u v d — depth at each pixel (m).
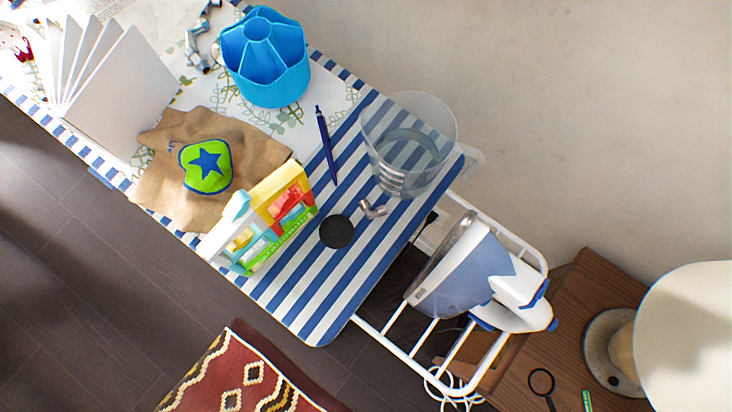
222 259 0.487
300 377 1.434
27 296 1.527
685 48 0.386
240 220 0.458
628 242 0.690
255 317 1.497
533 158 0.671
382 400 1.422
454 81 0.642
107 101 0.592
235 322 1.484
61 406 1.430
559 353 0.695
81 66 0.568
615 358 0.633
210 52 0.736
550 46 0.478
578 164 0.612
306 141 0.690
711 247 0.575
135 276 1.540
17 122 1.707
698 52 0.382
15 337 1.490
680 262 0.645
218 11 0.757
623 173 0.568
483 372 0.607
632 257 0.718
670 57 0.401
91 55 0.560
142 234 1.581
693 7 0.355
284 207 0.530
